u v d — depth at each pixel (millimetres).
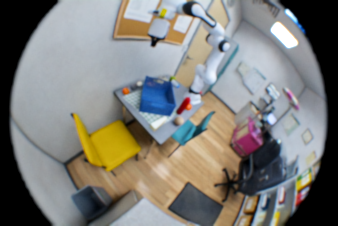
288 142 1041
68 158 666
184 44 970
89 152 369
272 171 870
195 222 747
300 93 905
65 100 406
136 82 913
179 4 267
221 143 1857
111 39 411
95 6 157
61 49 196
